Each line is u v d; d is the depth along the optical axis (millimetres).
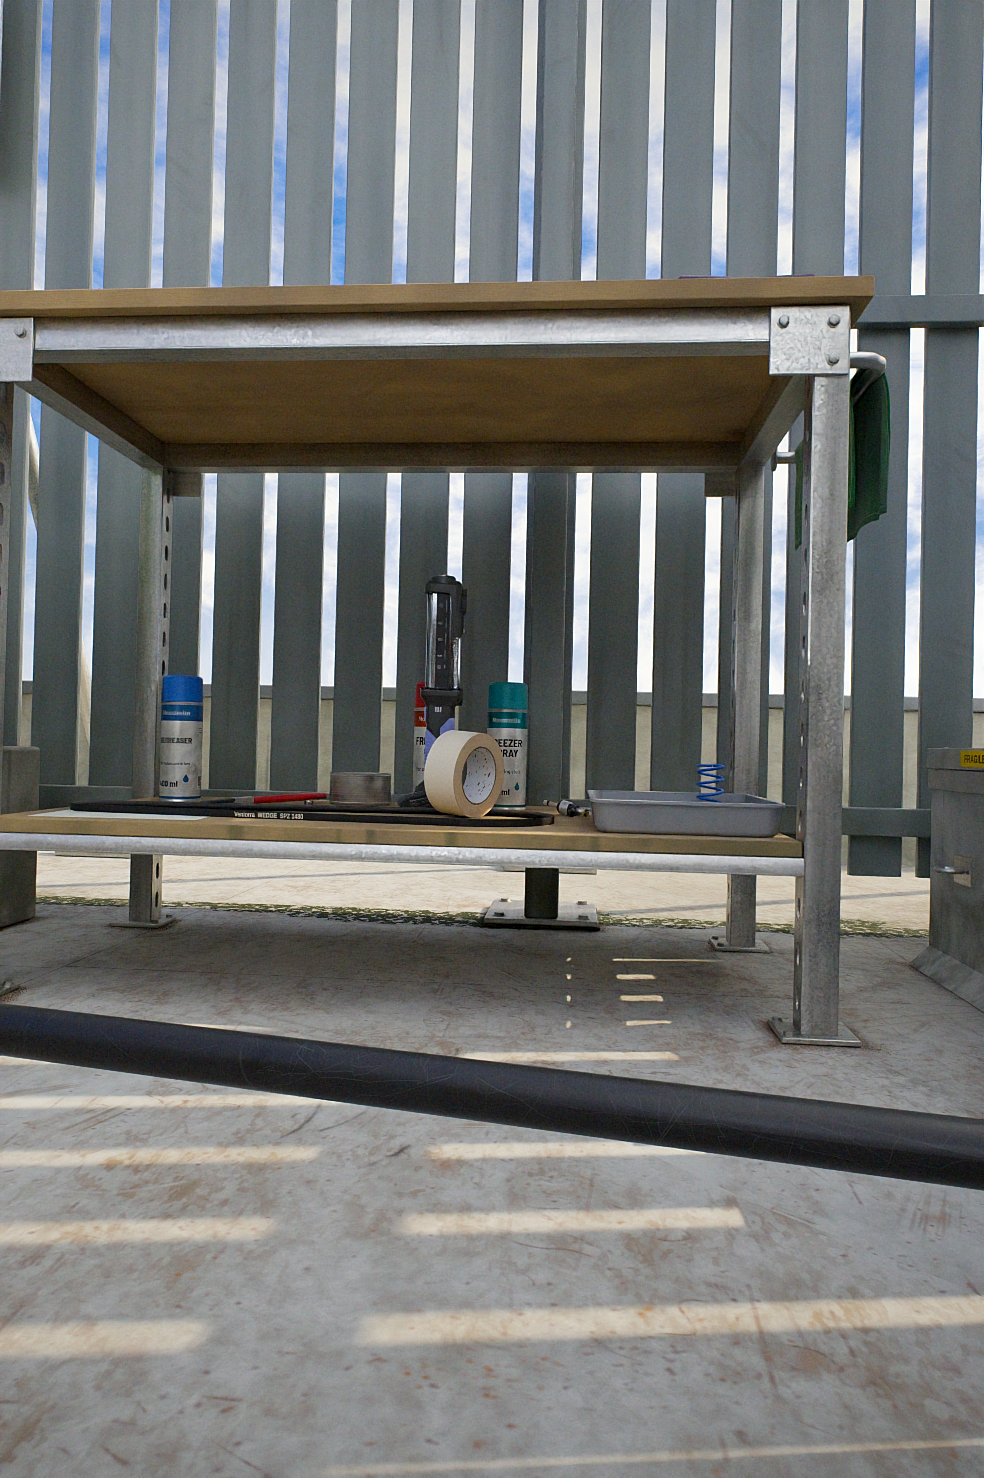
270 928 1695
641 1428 468
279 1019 1142
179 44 1933
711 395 1413
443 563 1871
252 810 1401
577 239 1859
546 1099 310
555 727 1757
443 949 1554
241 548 1905
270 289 1155
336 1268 604
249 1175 730
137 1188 705
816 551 1115
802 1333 548
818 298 1104
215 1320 547
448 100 1885
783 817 1779
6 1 1966
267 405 1499
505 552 1861
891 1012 1236
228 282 1917
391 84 1895
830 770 1110
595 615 1844
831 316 1108
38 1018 370
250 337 1176
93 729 1925
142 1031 356
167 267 1928
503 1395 489
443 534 1872
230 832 1169
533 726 1760
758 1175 751
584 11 1865
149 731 1696
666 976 1404
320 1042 342
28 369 1195
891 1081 974
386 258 1890
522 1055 1029
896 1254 637
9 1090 893
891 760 1794
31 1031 367
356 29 1903
